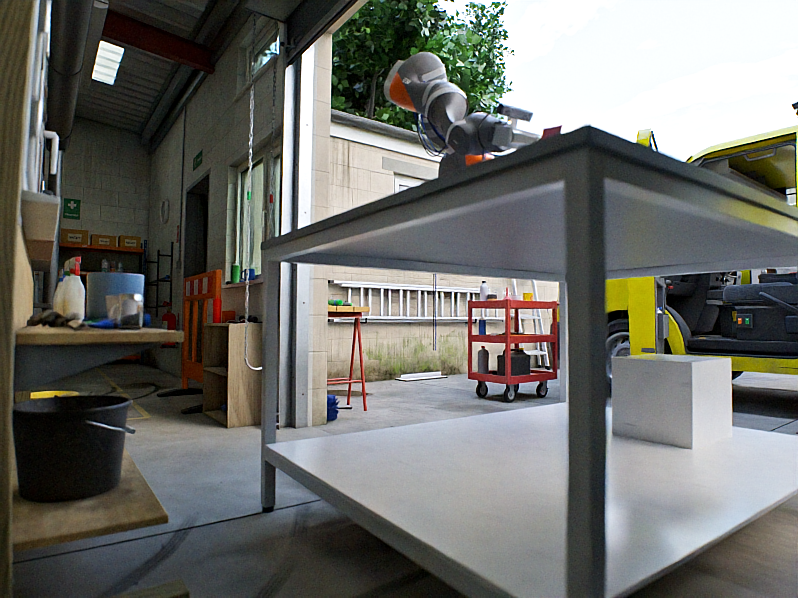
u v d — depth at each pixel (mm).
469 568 833
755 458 1473
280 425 2980
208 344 3426
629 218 1151
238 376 2998
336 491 1232
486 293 4196
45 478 1166
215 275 3524
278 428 2932
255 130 3723
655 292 3002
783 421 3120
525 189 759
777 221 1062
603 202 686
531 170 749
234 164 4191
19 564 1249
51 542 988
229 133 4249
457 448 1630
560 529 988
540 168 735
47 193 2115
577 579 658
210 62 4678
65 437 1176
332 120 5100
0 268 903
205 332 3417
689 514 1052
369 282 5241
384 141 5477
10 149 916
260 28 3898
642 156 731
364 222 1157
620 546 907
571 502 671
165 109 6071
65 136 2493
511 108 1448
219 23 4277
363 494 1193
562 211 1086
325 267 3125
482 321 4198
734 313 3699
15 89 923
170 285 5856
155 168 7073
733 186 912
